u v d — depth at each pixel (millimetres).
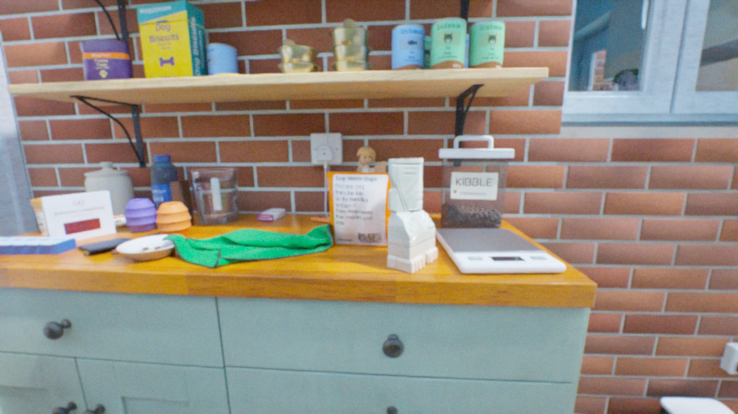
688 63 906
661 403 919
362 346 520
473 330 498
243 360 545
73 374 584
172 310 536
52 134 963
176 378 565
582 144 845
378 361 523
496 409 524
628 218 877
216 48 778
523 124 848
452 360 512
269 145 916
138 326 549
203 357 551
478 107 853
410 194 507
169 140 942
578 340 488
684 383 961
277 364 541
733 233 858
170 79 665
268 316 523
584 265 916
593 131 841
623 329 943
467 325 497
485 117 853
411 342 511
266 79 649
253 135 918
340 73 635
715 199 845
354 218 605
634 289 919
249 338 535
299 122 895
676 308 915
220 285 502
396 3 813
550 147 854
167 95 772
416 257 510
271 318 523
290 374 543
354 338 518
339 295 488
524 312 485
